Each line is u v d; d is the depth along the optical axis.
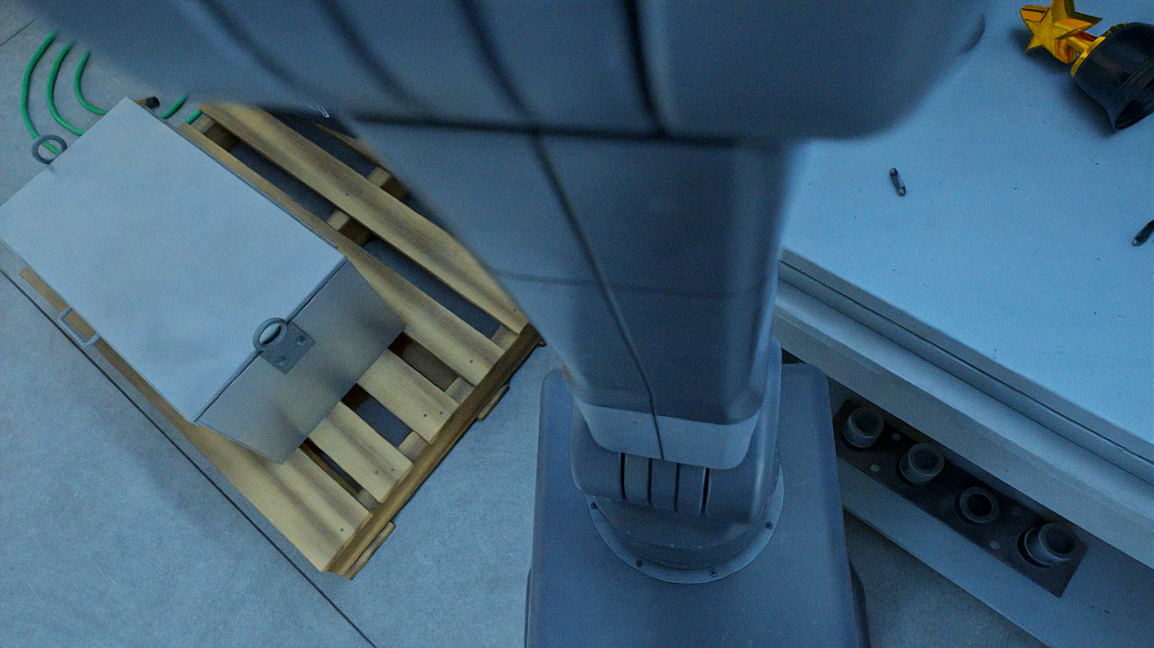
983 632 1.368
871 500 1.320
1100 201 0.718
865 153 0.781
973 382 0.724
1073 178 0.732
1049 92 0.775
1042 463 0.697
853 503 1.323
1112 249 0.697
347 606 1.574
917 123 0.786
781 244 0.158
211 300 1.380
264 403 1.414
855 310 0.761
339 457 1.552
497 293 1.651
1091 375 0.654
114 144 1.589
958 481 1.304
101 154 1.583
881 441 1.353
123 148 1.580
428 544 1.599
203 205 1.478
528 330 1.647
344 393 1.604
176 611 1.631
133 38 0.077
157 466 1.783
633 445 0.402
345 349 1.523
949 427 0.826
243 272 1.394
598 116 0.079
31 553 1.745
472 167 0.121
